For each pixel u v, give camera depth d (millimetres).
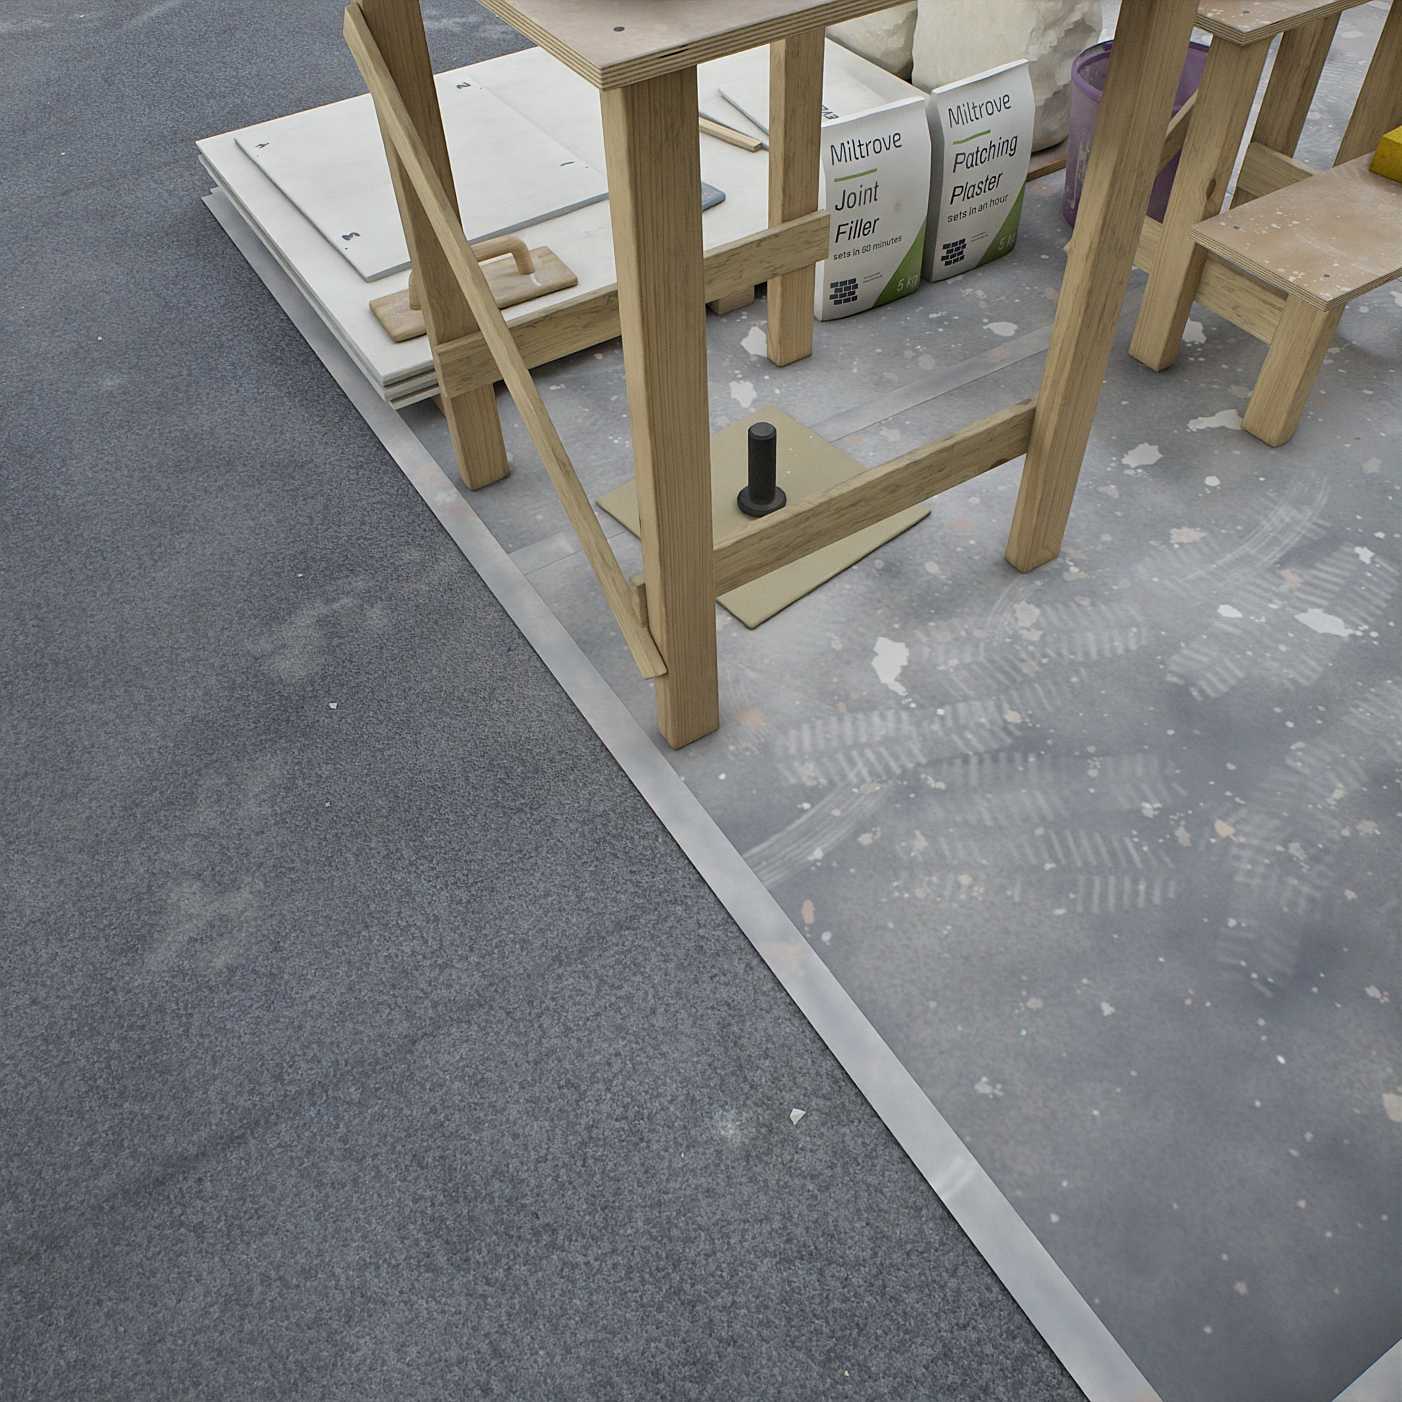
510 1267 1054
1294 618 1522
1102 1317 1011
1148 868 1292
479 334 1561
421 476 1757
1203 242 1660
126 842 1359
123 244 2228
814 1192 1087
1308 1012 1180
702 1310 1027
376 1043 1193
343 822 1367
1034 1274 1033
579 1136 1127
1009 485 1705
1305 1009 1183
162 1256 1069
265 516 1716
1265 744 1395
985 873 1294
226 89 2655
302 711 1477
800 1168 1101
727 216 2002
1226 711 1428
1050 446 1433
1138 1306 1015
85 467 1802
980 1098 1135
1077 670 1477
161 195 2347
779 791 1373
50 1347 1023
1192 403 1814
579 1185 1098
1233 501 1668
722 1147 1116
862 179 1829
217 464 1796
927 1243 1056
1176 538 1624
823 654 1507
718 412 1836
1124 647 1499
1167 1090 1135
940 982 1213
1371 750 1384
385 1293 1043
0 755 1446
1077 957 1227
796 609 1559
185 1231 1082
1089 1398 972
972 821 1338
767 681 1481
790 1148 1113
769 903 1277
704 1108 1140
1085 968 1218
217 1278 1055
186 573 1644
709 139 2183
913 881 1291
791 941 1247
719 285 1710
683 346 1028
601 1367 1001
